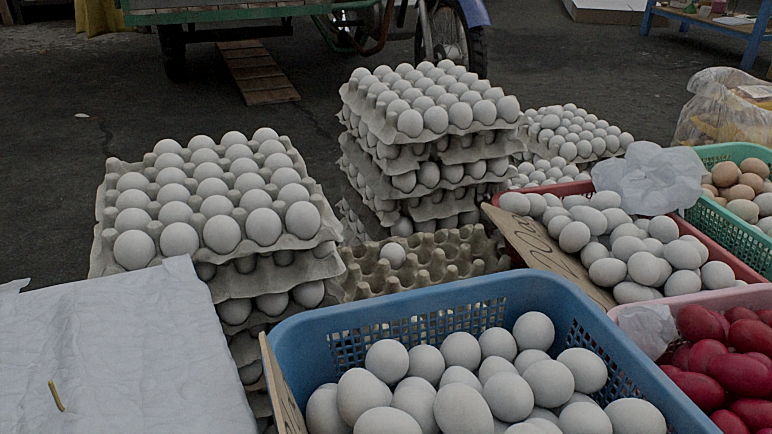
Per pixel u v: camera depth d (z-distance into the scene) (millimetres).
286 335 557
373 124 1008
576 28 4044
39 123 2384
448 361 600
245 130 2369
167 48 2640
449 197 1069
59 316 480
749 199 1100
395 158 994
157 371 442
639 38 3838
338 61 3234
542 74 3111
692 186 989
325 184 1983
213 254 651
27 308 496
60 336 460
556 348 637
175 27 2630
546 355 597
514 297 647
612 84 2990
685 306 706
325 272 729
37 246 1628
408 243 1005
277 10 2283
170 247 628
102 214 675
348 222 1232
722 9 3599
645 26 3852
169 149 819
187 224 647
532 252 847
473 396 471
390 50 3452
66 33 3624
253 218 660
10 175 1989
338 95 2755
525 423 451
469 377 566
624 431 489
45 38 3513
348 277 883
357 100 1083
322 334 581
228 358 458
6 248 1617
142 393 423
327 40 2911
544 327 609
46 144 2211
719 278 821
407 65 1163
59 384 417
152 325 481
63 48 3336
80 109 2528
